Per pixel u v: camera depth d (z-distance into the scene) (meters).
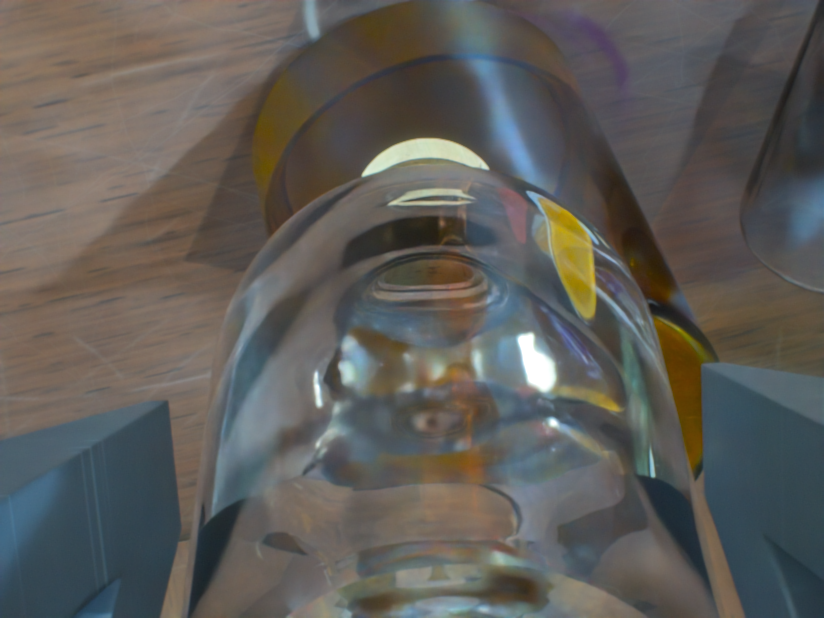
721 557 0.551
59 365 0.524
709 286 0.553
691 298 0.555
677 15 0.491
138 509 0.150
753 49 0.503
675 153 0.520
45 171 0.483
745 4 0.493
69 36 0.460
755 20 0.497
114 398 0.535
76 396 0.532
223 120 0.484
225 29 0.467
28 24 0.455
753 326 0.567
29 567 0.125
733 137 0.520
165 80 0.473
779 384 0.145
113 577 0.143
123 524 0.146
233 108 0.482
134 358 0.527
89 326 0.517
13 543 0.122
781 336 0.572
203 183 0.495
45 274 0.503
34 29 0.457
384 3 0.472
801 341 0.575
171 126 0.482
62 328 0.516
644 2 0.487
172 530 0.160
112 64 0.467
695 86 0.507
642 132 0.513
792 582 0.140
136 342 0.524
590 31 0.488
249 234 0.508
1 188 0.483
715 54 0.501
